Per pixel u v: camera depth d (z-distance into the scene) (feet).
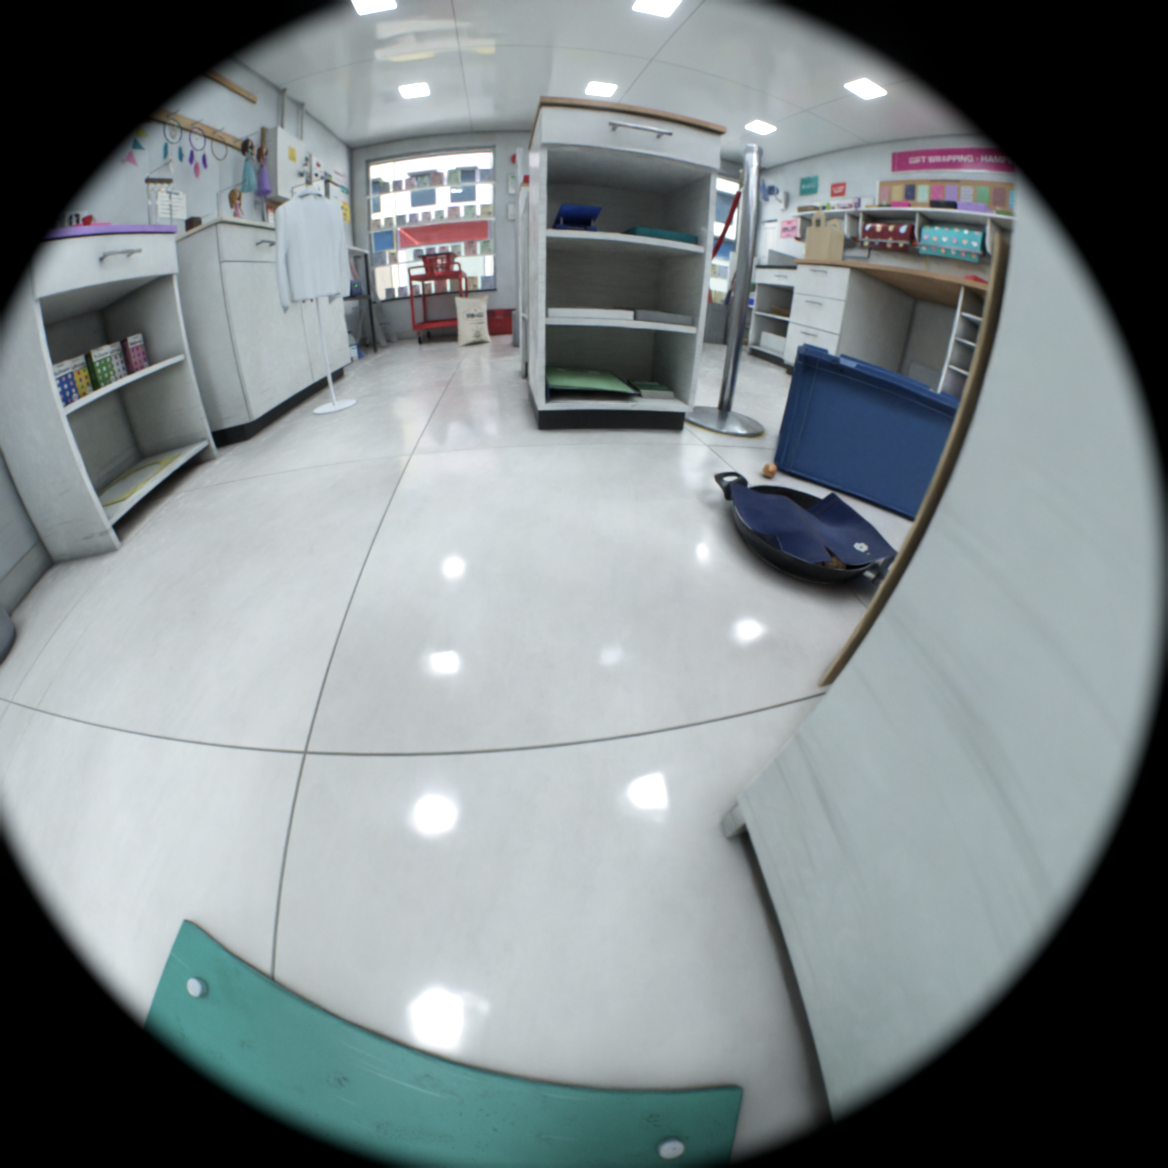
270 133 3.458
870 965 0.317
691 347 3.232
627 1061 0.499
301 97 3.609
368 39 2.404
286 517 2.403
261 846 0.869
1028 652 0.219
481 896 0.866
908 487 2.514
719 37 2.534
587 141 1.902
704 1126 0.297
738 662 1.527
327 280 3.631
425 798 1.088
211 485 2.949
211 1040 0.311
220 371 3.329
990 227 2.715
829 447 2.764
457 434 3.547
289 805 0.999
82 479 1.678
